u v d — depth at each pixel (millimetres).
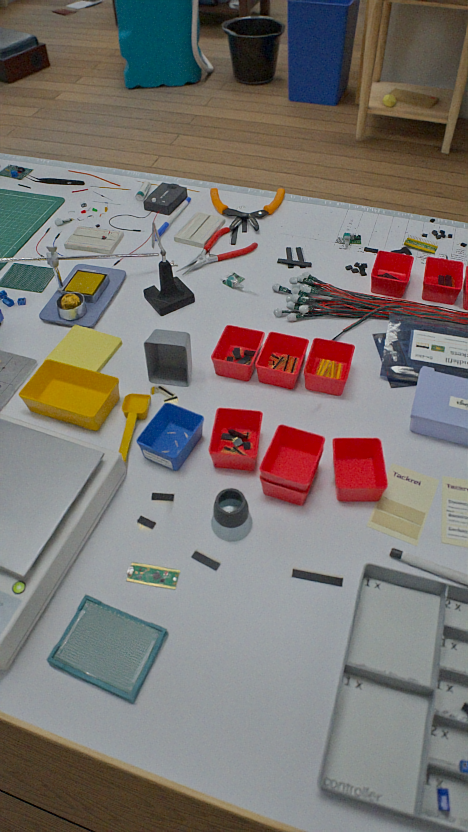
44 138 2882
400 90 2767
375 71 2831
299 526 627
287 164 2643
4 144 2856
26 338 827
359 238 957
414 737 491
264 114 2988
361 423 715
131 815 1081
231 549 612
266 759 486
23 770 1132
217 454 650
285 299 867
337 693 494
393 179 2541
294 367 774
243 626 559
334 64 2872
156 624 551
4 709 514
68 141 2851
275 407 734
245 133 2852
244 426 708
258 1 3857
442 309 837
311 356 757
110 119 2999
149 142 2816
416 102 2676
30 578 548
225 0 3822
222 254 926
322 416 723
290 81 3006
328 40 2796
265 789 471
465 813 454
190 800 1096
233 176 2583
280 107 3040
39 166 1150
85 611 562
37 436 639
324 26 2753
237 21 3188
